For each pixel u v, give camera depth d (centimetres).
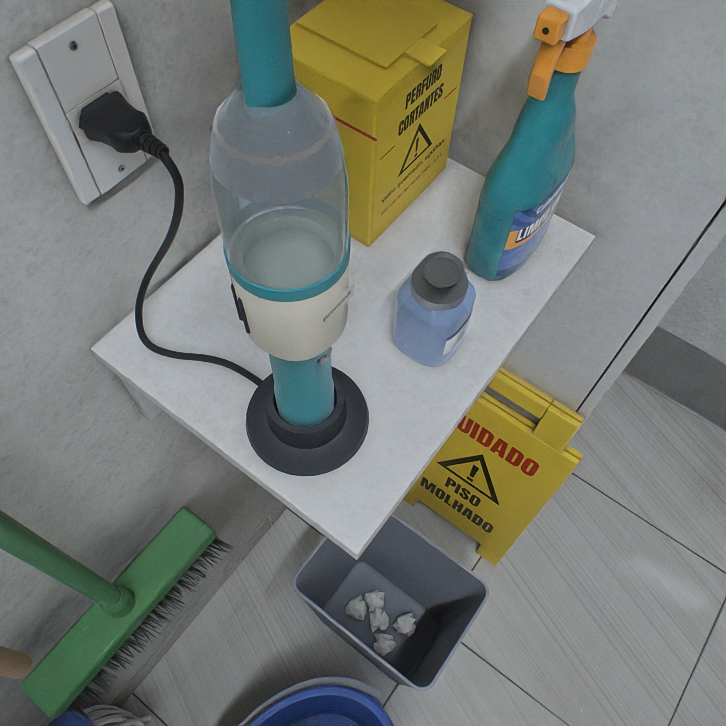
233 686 126.1
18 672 63.2
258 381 56.5
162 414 76.3
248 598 134.1
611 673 129.1
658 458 151.8
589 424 155.6
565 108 49.8
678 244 62.5
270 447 53.1
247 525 127.1
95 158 46.5
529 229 57.6
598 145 60.3
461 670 128.6
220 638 130.3
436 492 132.2
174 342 59.1
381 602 131.0
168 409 55.9
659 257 65.0
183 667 127.5
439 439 55.1
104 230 52.5
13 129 41.2
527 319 61.4
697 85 51.1
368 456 54.2
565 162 55.1
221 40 51.7
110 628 78.9
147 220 56.0
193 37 49.2
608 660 130.3
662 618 134.5
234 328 60.0
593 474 149.5
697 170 56.0
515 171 52.8
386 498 52.5
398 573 128.7
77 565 64.8
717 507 146.4
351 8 55.2
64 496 68.8
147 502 85.7
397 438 55.1
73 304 54.2
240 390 56.9
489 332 60.6
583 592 136.6
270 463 53.0
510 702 126.2
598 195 64.2
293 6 56.4
